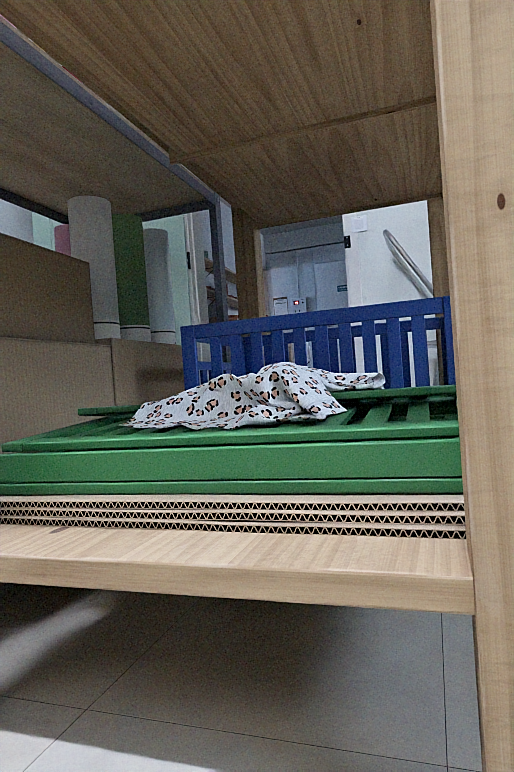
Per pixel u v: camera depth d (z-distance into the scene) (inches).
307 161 38.64
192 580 14.75
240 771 16.16
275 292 314.69
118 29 23.21
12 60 31.44
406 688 19.80
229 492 19.05
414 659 21.76
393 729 17.57
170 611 28.21
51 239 118.79
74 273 36.76
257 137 34.67
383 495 17.39
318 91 29.36
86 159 45.29
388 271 104.73
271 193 44.64
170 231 116.41
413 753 16.39
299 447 18.20
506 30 11.63
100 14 22.22
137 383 44.01
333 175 41.66
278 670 21.67
